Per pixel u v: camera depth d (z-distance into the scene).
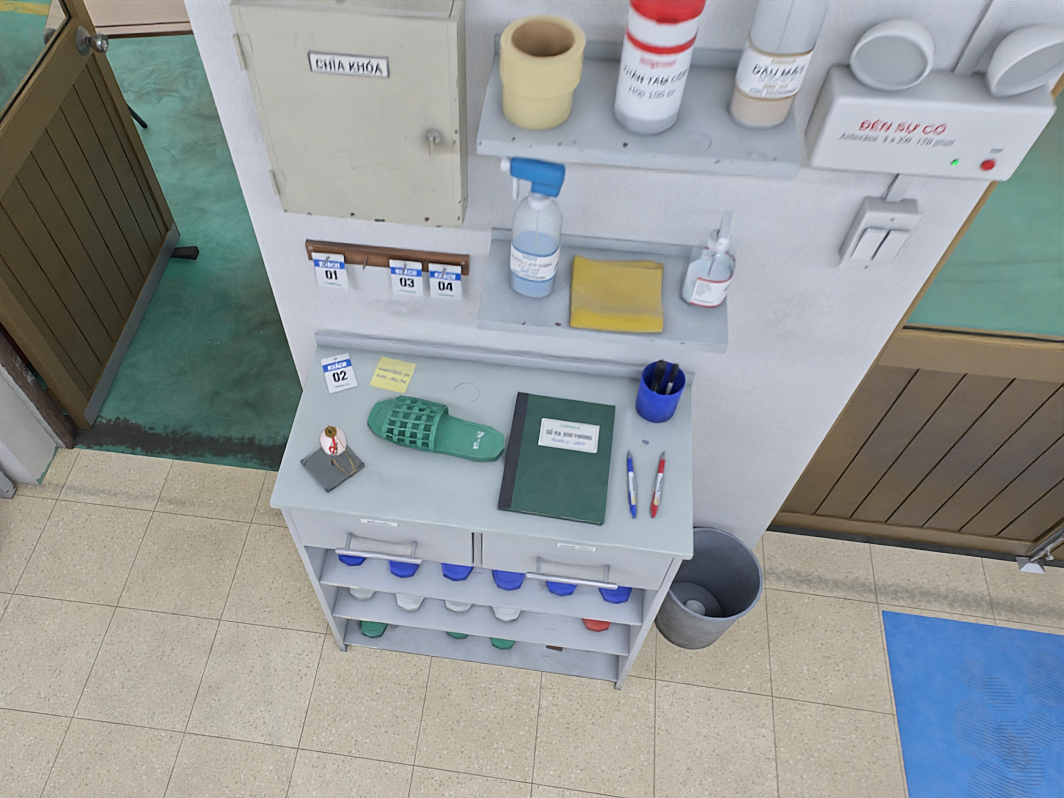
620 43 1.161
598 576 1.680
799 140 1.253
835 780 2.160
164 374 2.878
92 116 2.582
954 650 2.334
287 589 2.451
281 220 1.539
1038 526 2.349
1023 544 2.424
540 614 2.111
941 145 1.142
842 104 1.111
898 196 1.295
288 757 2.201
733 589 2.305
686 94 1.139
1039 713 2.245
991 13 1.059
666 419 1.674
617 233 1.451
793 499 2.415
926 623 2.375
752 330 1.605
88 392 2.724
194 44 3.896
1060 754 2.191
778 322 1.578
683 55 1.008
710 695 2.274
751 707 2.257
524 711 2.256
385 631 2.307
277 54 1.175
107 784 2.174
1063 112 3.547
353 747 2.212
